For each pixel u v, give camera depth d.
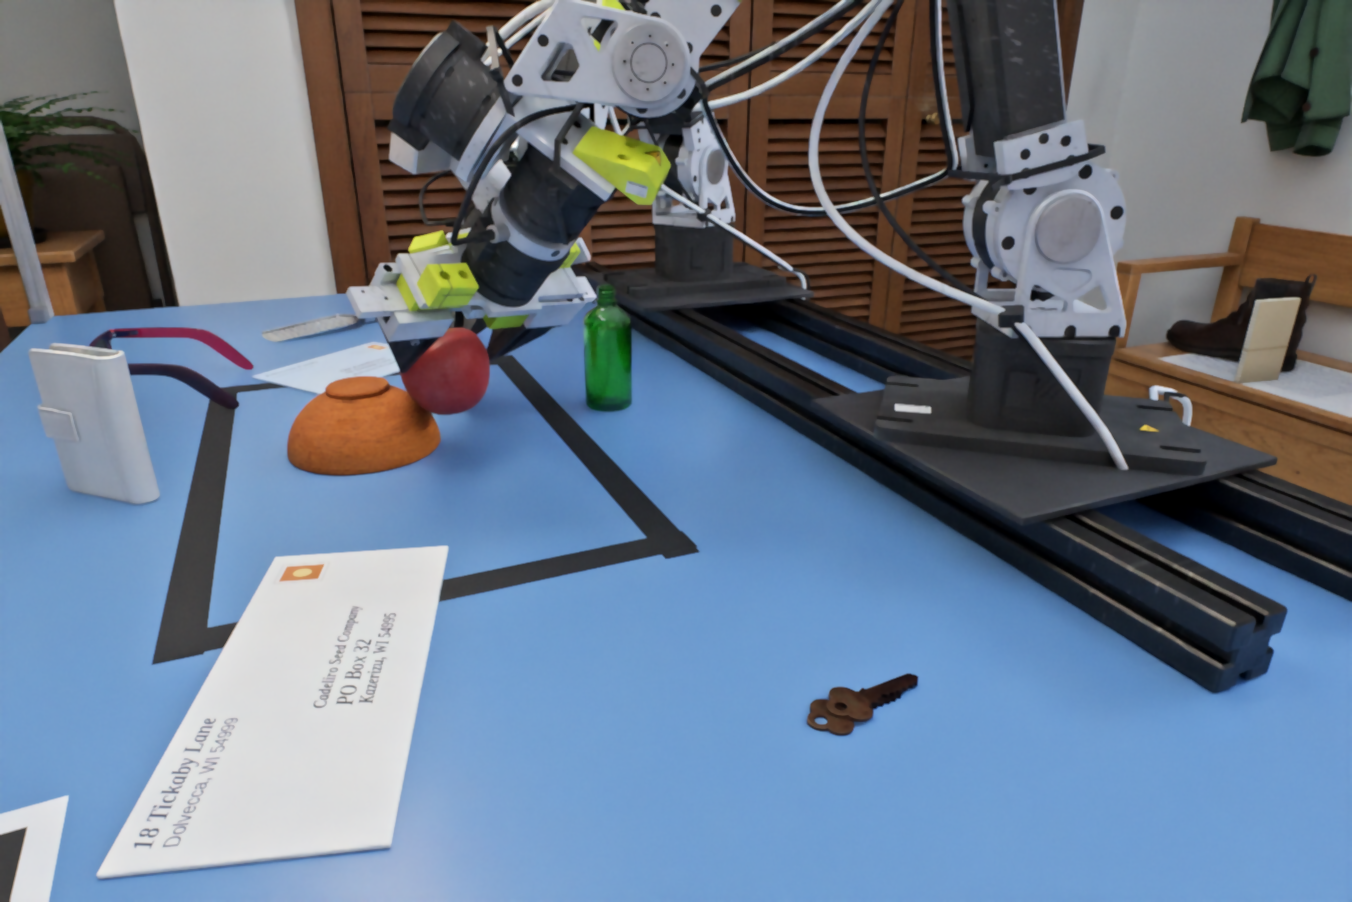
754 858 0.324
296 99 1.606
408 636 0.453
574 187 0.508
